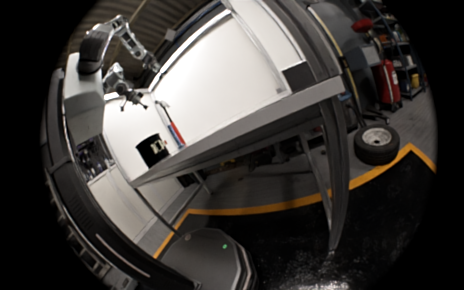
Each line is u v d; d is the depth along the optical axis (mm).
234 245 401
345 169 159
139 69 1864
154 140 499
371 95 918
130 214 981
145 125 981
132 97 412
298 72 127
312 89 128
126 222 865
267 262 411
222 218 926
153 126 1067
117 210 836
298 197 751
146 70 1866
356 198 429
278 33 231
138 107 941
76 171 103
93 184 653
